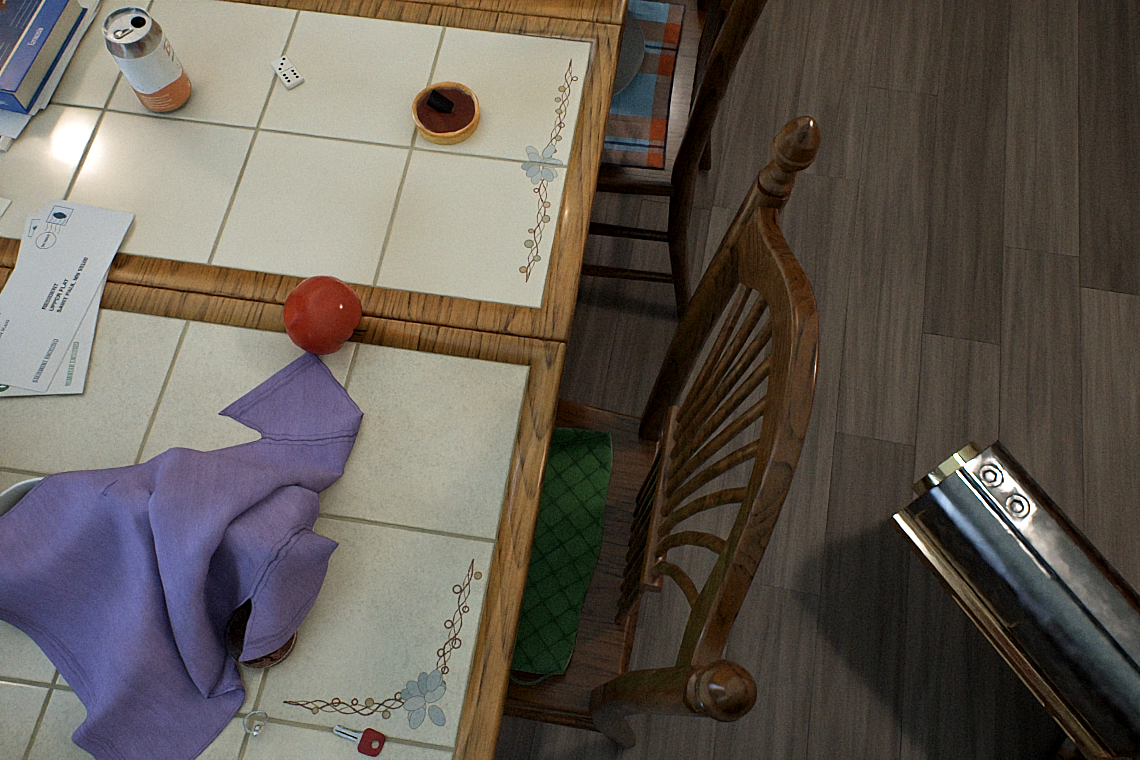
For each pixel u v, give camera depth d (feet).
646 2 5.657
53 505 3.168
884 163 6.974
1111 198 6.810
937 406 6.189
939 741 5.369
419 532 3.339
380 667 3.154
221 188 3.949
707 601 2.490
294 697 3.121
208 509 2.976
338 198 3.920
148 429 3.523
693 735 5.401
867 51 7.402
